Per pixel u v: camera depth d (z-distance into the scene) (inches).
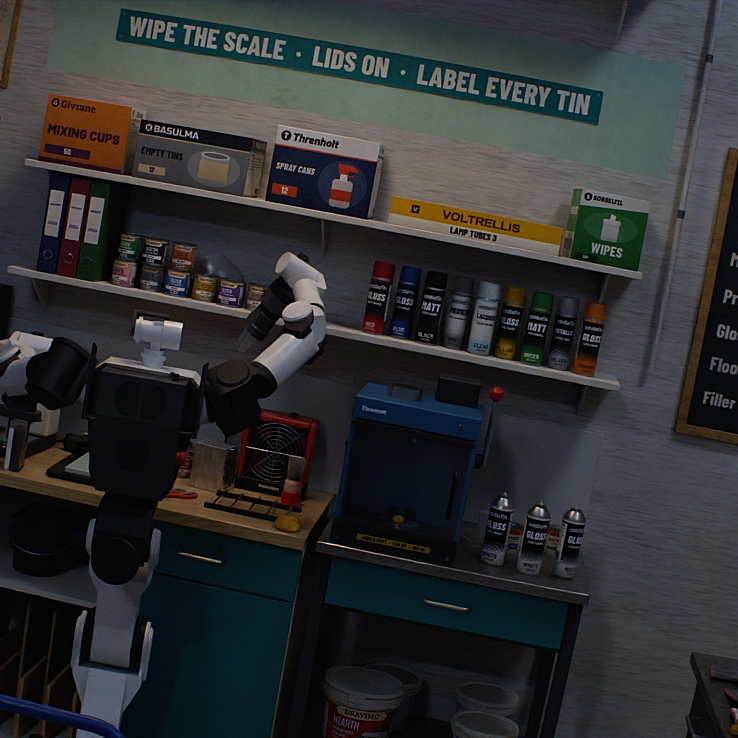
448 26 168.95
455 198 170.93
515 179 170.01
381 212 171.94
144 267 168.23
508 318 165.21
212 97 172.52
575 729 175.95
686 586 172.83
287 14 170.64
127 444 130.63
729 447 170.66
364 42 170.10
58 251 167.06
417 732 171.39
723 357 169.04
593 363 163.89
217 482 164.56
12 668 165.76
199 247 174.50
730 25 165.68
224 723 155.96
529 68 168.52
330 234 172.80
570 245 162.30
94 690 143.35
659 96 167.36
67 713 89.92
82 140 165.61
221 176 164.12
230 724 155.90
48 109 165.47
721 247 167.79
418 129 170.52
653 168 168.28
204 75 172.34
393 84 170.11
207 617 154.90
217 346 175.49
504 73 168.72
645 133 167.96
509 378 172.43
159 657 155.91
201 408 133.72
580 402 168.54
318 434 174.87
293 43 170.76
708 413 169.87
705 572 172.43
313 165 163.09
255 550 153.62
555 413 172.31
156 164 164.98
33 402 154.87
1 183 176.13
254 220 173.52
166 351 175.69
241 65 171.79
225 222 173.88
